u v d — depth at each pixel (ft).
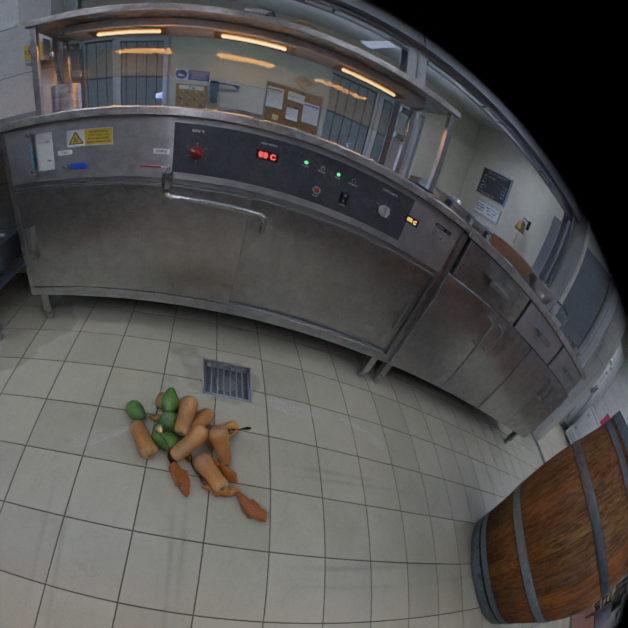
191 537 2.630
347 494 2.815
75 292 3.660
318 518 2.692
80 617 2.275
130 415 3.153
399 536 2.535
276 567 2.470
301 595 2.325
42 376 3.590
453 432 3.338
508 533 1.627
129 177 2.216
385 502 2.751
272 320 3.412
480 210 3.339
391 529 2.584
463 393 2.937
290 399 3.464
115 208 2.537
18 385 3.523
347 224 2.006
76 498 2.807
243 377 3.724
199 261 2.955
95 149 1.926
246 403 3.399
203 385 3.522
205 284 3.208
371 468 2.977
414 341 2.736
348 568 2.415
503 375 2.213
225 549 2.571
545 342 1.198
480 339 2.092
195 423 3.009
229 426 3.032
